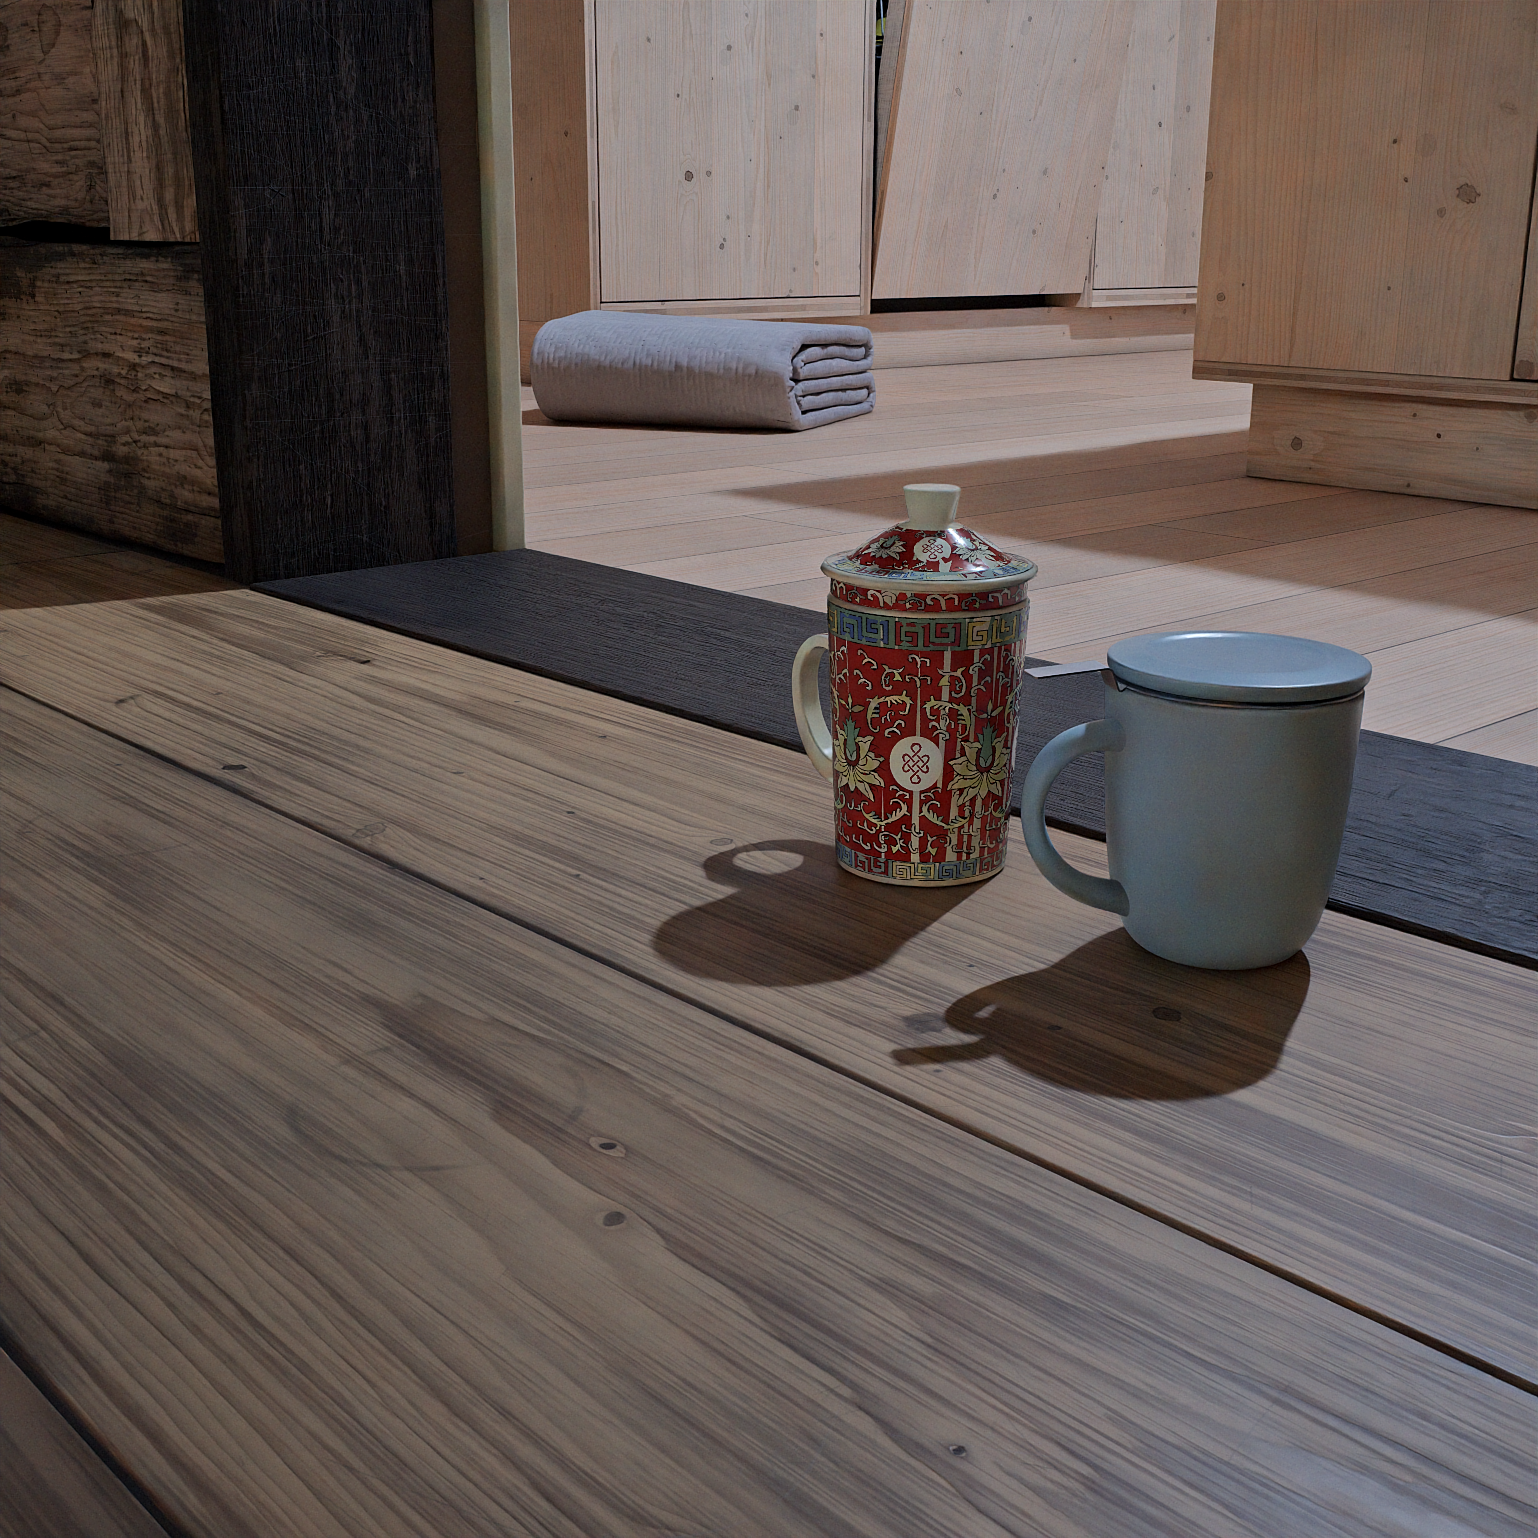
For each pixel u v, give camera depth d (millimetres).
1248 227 1862
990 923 699
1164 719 624
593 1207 495
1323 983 645
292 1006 621
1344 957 668
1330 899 716
